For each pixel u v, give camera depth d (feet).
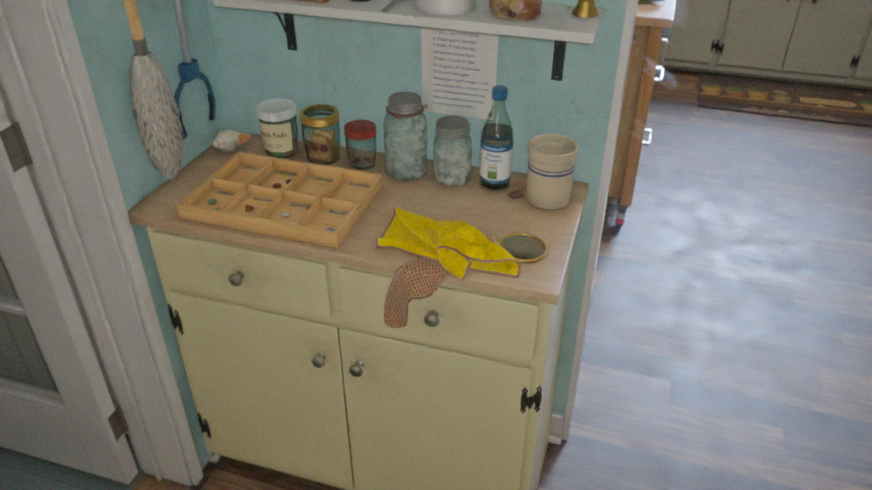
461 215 4.949
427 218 4.820
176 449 6.192
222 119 5.945
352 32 5.242
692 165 11.447
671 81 14.333
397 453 5.581
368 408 5.387
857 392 7.414
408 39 5.140
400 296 4.549
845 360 7.801
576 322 6.086
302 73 5.558
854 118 12.829
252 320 5.235
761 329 8.217
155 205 5.056
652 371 7.662
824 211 10.312
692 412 7.190
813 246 9.587
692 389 7.447
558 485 6.477
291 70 5.573
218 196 5.119
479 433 5.165
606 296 8.710
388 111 5.129
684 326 8.259
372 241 4.688
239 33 5.532
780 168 11.366
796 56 13.802
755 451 6.791
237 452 6.254
